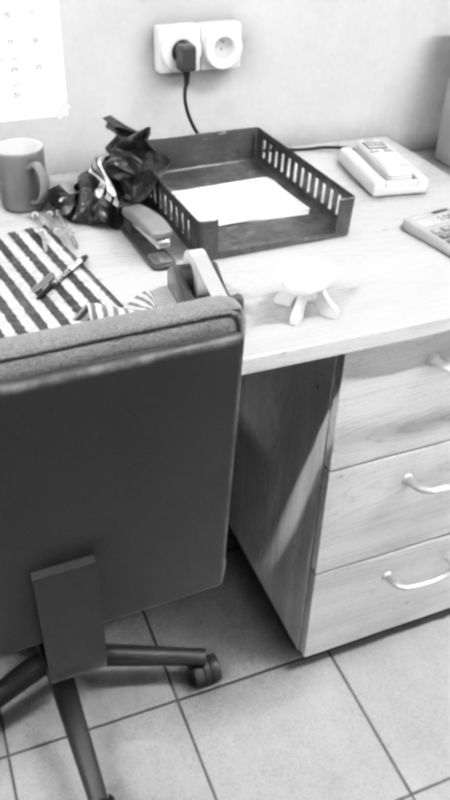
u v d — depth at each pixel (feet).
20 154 4.211
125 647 4.520
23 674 4.328
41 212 4.175
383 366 3.555
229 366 2.533
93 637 3.072
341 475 3.877
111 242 3.909
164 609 5.163
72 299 3.429
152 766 4.310
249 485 4.991
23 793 4.168
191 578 3.207
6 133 4.383
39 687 4.681
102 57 4.343
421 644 4.987
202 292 3.328
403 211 4.293
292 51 4.729
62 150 4.554
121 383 2.393
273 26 4.599
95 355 2.389
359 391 3.589
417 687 4.739
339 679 4.774
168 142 4.537
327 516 4.020
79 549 2.806
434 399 3.815
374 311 3.434
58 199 4.083
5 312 3.331
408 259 3.837
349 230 4.082
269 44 4.652
